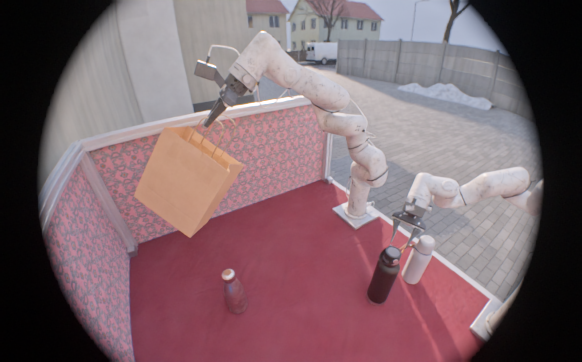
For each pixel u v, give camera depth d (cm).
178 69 340.2
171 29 307.8
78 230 59.5
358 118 78.4
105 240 77.5
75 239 56.0
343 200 130.9
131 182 90.7
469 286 79.2
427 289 80.6
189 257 98.2
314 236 107.4
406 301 77.3
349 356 63.2
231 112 95.9
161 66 325.7
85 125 107.8
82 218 64.6
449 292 78.3
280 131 117.5
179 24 432.8
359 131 81.7
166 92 347.2
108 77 180.4
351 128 78.6
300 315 75.5
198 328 71.5
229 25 482.4
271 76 57.2
